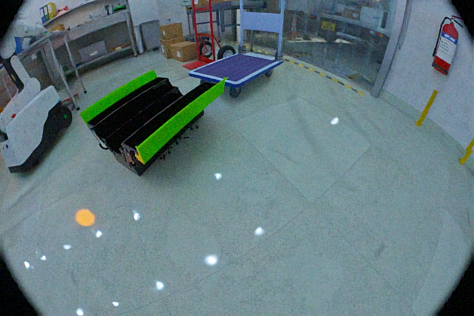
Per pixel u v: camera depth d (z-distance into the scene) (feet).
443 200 1.622
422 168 2.172
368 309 0.963
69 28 5.572
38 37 2.043
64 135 3.073
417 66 2.719
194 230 1.739
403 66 3.085
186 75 4.993
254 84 4.332
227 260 1.512
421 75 2.719
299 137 2.807
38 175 2.150
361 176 2.177
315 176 2.226
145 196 2.029
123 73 5.941
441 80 2.237
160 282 1.310
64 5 4.608
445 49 1.605
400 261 1.230
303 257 1.493
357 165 2.330
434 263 1.016
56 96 2.726
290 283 1.317
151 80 3.085
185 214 1.875
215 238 1.679
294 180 2.194
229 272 1.424
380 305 0.949
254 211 1.903
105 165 2.400
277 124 3.067
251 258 1.523
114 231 1.649
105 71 6.749
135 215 1.828
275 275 1.387
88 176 2.223
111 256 1.427
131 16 7.371
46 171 2.242
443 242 1.154
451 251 0.988
